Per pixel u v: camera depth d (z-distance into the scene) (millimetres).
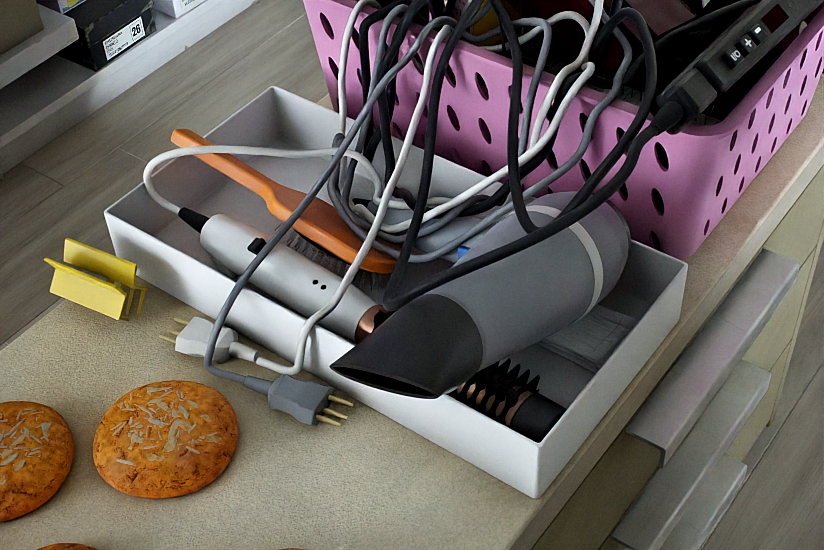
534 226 783
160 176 958
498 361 818
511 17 1117
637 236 932
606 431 839
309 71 2015
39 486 793
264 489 802
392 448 822
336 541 771
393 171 955
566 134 902
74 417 853
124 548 773
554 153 926
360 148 974
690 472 1042
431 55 905
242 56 2055
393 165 953
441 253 872
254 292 853
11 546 777
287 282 870
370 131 977
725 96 967
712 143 831
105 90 1958
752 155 949
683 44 994
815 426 1444
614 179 733
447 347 701
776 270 1013
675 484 1034
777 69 865
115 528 784
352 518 783
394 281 818
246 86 1992
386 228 914
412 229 851
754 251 989
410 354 697
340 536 773
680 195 873
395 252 887
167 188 971
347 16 968
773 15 864
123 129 1921
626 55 880
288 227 877
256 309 864
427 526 776
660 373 897
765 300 988
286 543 771
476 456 799
